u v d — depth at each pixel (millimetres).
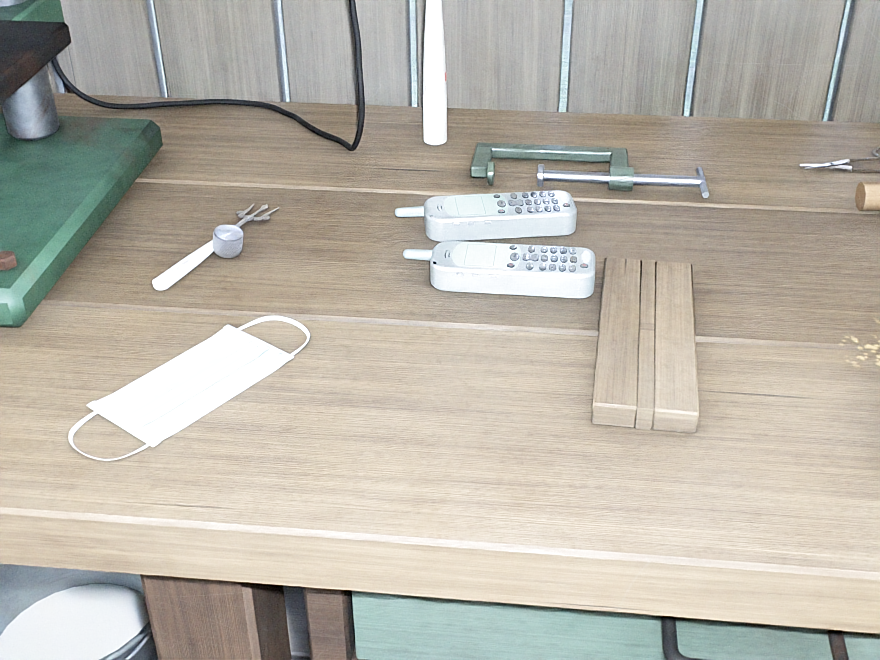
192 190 1053
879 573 637
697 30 4029
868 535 662
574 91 1260
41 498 694
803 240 963
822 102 1234
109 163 1021
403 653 808
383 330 850
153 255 950
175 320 864
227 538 677
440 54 1088
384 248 957
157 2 1257
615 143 1137
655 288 865
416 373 803
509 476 708
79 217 942
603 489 697
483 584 675
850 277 911
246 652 811
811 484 700
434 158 1110
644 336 808
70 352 828
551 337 840
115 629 1276
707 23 1200
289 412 765
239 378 798
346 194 1044
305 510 683
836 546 655
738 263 931
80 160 1027
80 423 755
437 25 1072
